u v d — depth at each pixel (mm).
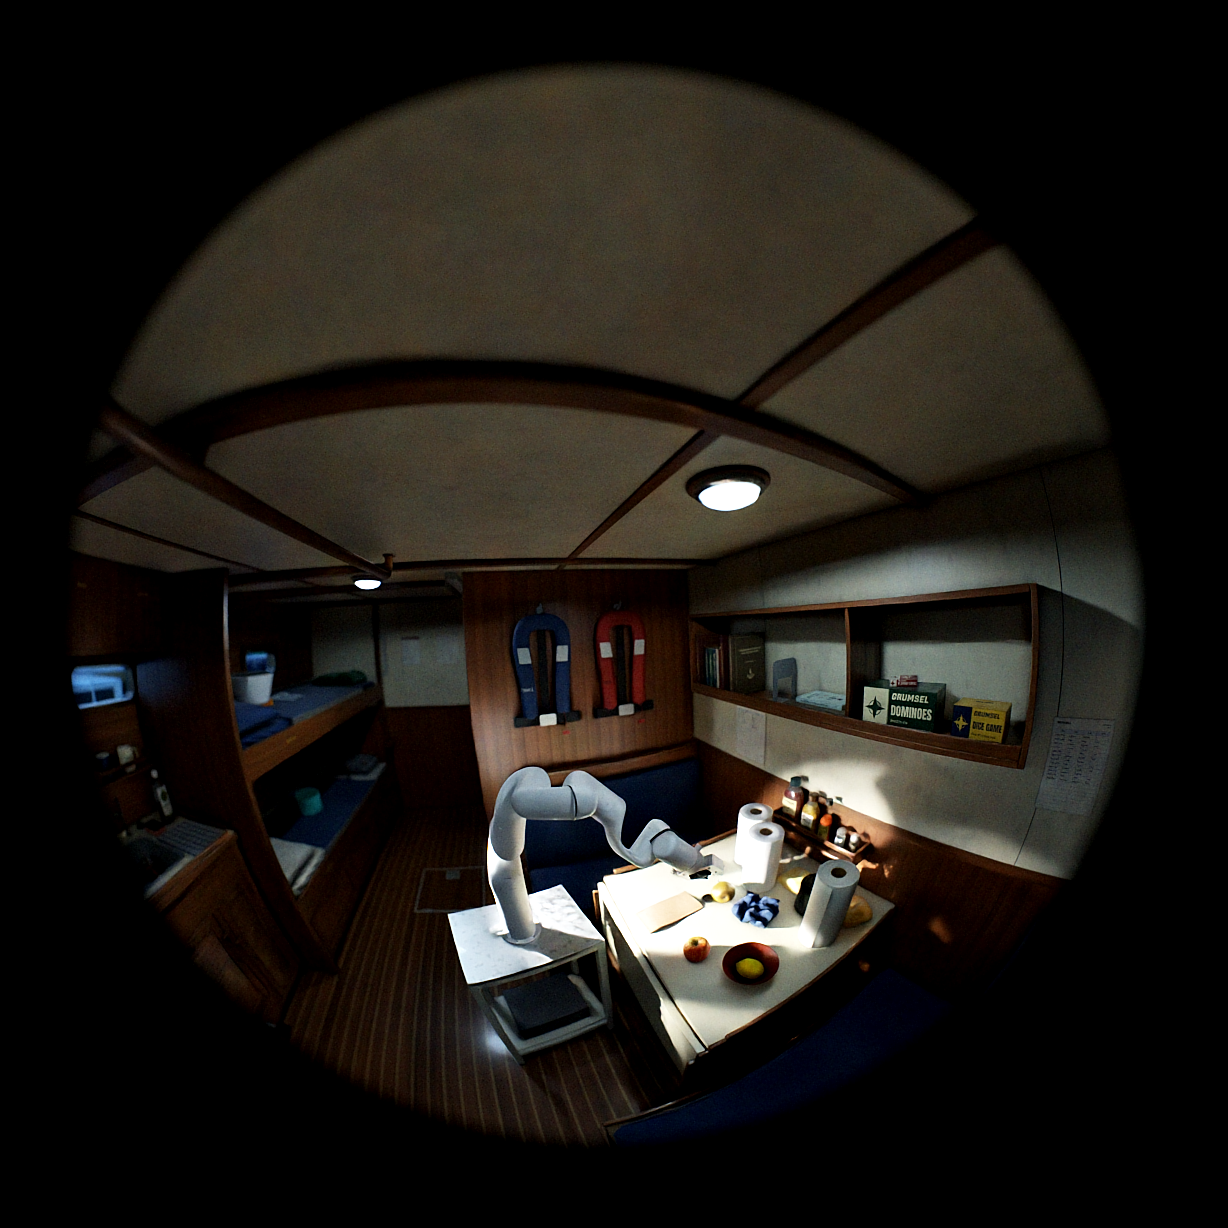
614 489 640
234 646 1274
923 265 87
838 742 869
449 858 1839
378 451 383
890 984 321
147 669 504
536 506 706
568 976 859
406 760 2523
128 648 348
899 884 520
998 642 410
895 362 214
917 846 514
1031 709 244
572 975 866
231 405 168
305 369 192
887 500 640
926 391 239
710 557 1457
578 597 1586
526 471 530
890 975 353
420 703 2617
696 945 583
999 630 409
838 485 586
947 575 545
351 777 1976
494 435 405
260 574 894
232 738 674
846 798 801
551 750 1494
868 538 773
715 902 784
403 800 2466
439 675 2692
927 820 512
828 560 925
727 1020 340
